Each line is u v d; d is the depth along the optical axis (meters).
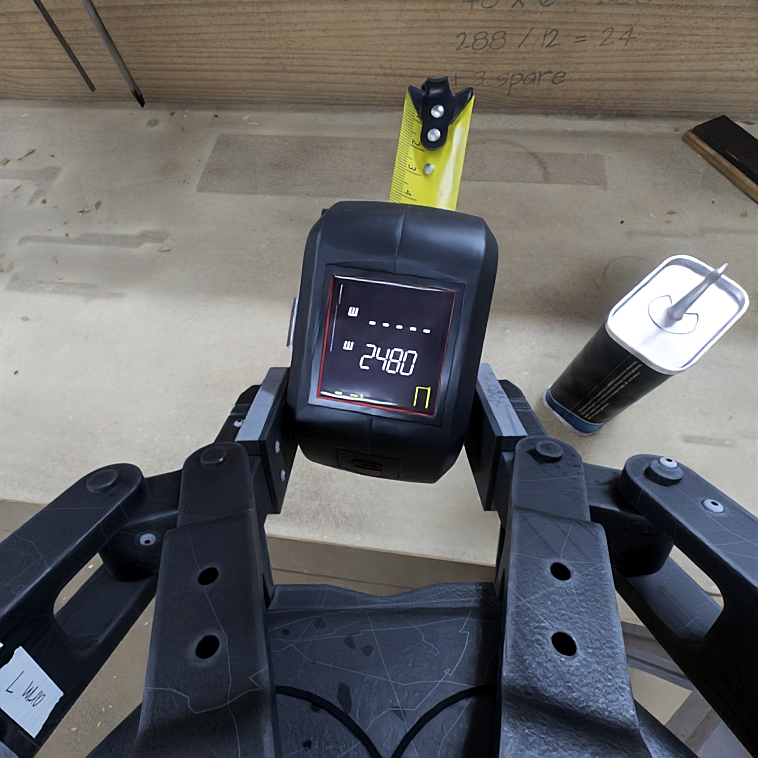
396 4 0.384
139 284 0.385
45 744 0.952
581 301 0.348
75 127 0.490
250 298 0.370
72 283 0.390
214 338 0.355
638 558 0.075
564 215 0.388
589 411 0.272
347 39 0.415
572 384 0.269
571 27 0.383
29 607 0.056
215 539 0.056
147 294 0.379
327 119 0.465
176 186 0.437
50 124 0.495
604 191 0.397
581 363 0.251
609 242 0.372
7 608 0.053
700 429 0.298
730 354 0.320
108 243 0.409
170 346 0.355
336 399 0.096
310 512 0.290
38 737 0.059
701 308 0.220
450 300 0.091
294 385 0.097
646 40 0.385
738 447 0.291
